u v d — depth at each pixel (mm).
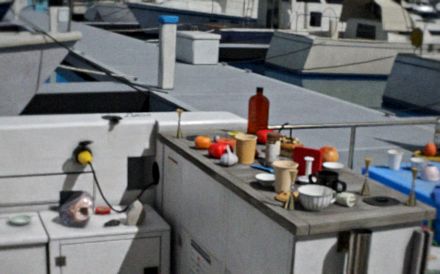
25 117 2945
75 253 2669
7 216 2799
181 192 2749
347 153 6374
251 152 2478
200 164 2494
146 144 3021
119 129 2957
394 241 2023
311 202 1949
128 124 2968
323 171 2163
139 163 3234
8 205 2841
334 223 1894
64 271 2668
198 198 2574
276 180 2132
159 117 3070
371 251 1997
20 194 2848
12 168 2811
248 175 2331
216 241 2429
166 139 2839
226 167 2421
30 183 2855
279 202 2047
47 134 2837
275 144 2495
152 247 2794
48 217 2820
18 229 2658
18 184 2835
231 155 2424
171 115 3130
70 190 2867
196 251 2625
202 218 2546
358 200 2098
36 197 2879
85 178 2946
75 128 2879
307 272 1922
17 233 2614
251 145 2468
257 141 2862
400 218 1985
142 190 3038
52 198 2908
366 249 1867
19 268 2615
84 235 2662
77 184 2938
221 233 2382
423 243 2052
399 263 2053
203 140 2644
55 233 2642
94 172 2757
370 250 1883
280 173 2114
